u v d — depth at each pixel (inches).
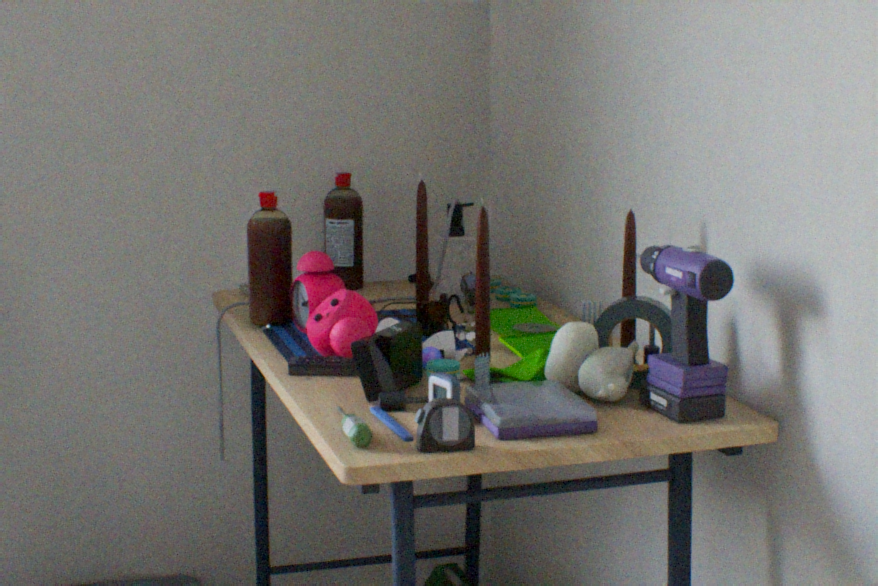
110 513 116.58
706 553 85.14
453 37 117.71
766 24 74.53
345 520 122.68
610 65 95.01
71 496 115.36
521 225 114.05
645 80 89.83
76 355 113.45
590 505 103.07
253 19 112.71
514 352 89.99
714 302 82.59
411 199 119.21
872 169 65.82
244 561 120.71
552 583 111.64
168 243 114.02
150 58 110.92
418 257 98.46
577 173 101.94
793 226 73.34
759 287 77.27
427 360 85.37
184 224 114.12
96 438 115.13
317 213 117.12
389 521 123.87
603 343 81.46
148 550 118.09
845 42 67.23
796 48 71.74
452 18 117.39
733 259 80.01
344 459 68.57
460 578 114.86
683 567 77.52
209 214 114.56
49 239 111.18
